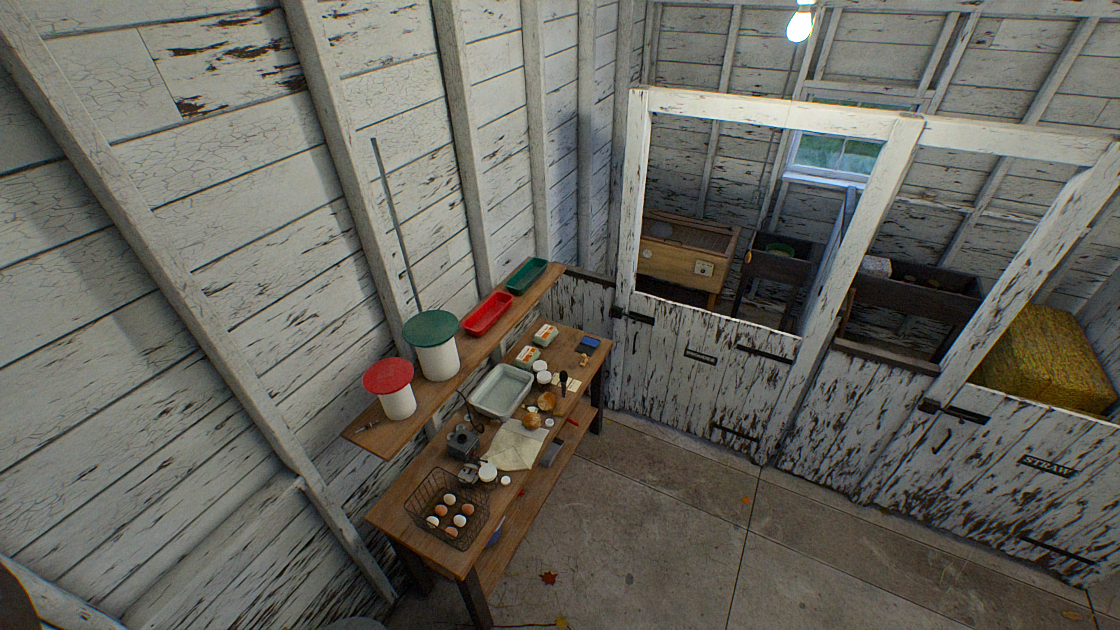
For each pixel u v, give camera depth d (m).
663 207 4.398
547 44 2.419
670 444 3.264
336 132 1.416
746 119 1.945
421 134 1.820
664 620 2.425
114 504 1.223
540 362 2.571
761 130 3.621
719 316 2.571
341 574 2.152
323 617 2.124
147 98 1.047
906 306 3.418
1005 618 2.393
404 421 1.777
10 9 0.777
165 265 1.087
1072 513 2.257
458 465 2.192
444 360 1.875
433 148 1.901
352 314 1.769
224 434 1.445
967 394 2.165
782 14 3.151
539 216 2.788
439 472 2.165
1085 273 3.180
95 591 1.241
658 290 4.679
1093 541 2.289
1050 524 2.346
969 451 2.327
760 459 3.064
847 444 2.697
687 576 2.589
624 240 2.573
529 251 2.895
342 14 1.396
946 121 1.652
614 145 3.586
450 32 1.707
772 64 3.341
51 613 1.078
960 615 2.409
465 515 2.000
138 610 1.321
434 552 1.882
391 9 1.540
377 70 1.561
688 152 3.988
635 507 2.910
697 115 2.027
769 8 3.166
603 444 3.279
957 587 2.512
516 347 2.816
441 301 2.238
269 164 1.339
